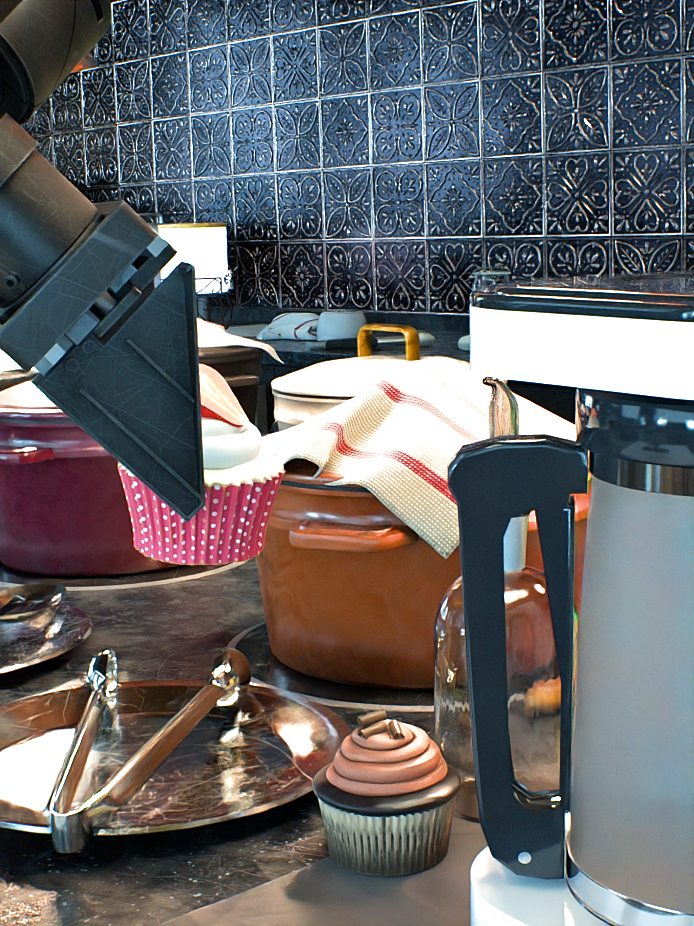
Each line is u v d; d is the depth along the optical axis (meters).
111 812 0.667
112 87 5.048
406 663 0.887
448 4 3.873
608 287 0.465
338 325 3.635
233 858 0.665
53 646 0.987
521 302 0.462
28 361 0.543
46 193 0.562
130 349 0.567
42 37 0.571
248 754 0.790
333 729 0.797
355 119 4.196
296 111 4.371
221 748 0.800
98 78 5.105
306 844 0.678
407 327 1.482
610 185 3.573
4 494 1.225
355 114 4.193
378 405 0.906
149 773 0.712
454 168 3.938
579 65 3.588
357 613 0.887
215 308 4.783
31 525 1.214
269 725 0.829
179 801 0.726
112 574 1.215
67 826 0.645
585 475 0.495
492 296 0.475
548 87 3.668
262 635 1.029
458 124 3.906
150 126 4.916
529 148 3.740
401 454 0.859
